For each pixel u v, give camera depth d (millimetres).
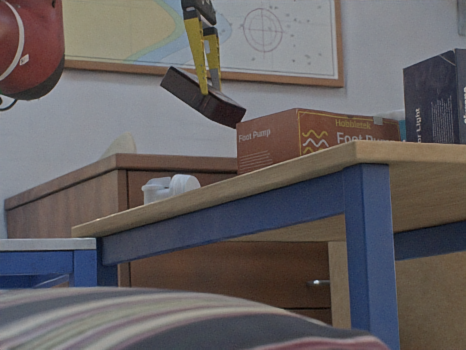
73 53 3690
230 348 747
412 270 2498
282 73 3999
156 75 3817
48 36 2086
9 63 1993
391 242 1489
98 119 3722
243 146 1827
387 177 1498
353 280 1490
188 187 2105
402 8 4268
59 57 2111
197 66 1869
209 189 1775
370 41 4193
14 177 3584
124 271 2852
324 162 1514
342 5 4162
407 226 2244
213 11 1965
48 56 2078
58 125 3664
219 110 1869
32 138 3623
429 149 1506
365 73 4167
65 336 723
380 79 4191
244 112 1921
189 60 3857
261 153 1795
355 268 1487
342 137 1793
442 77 1730
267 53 3984
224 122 1895
